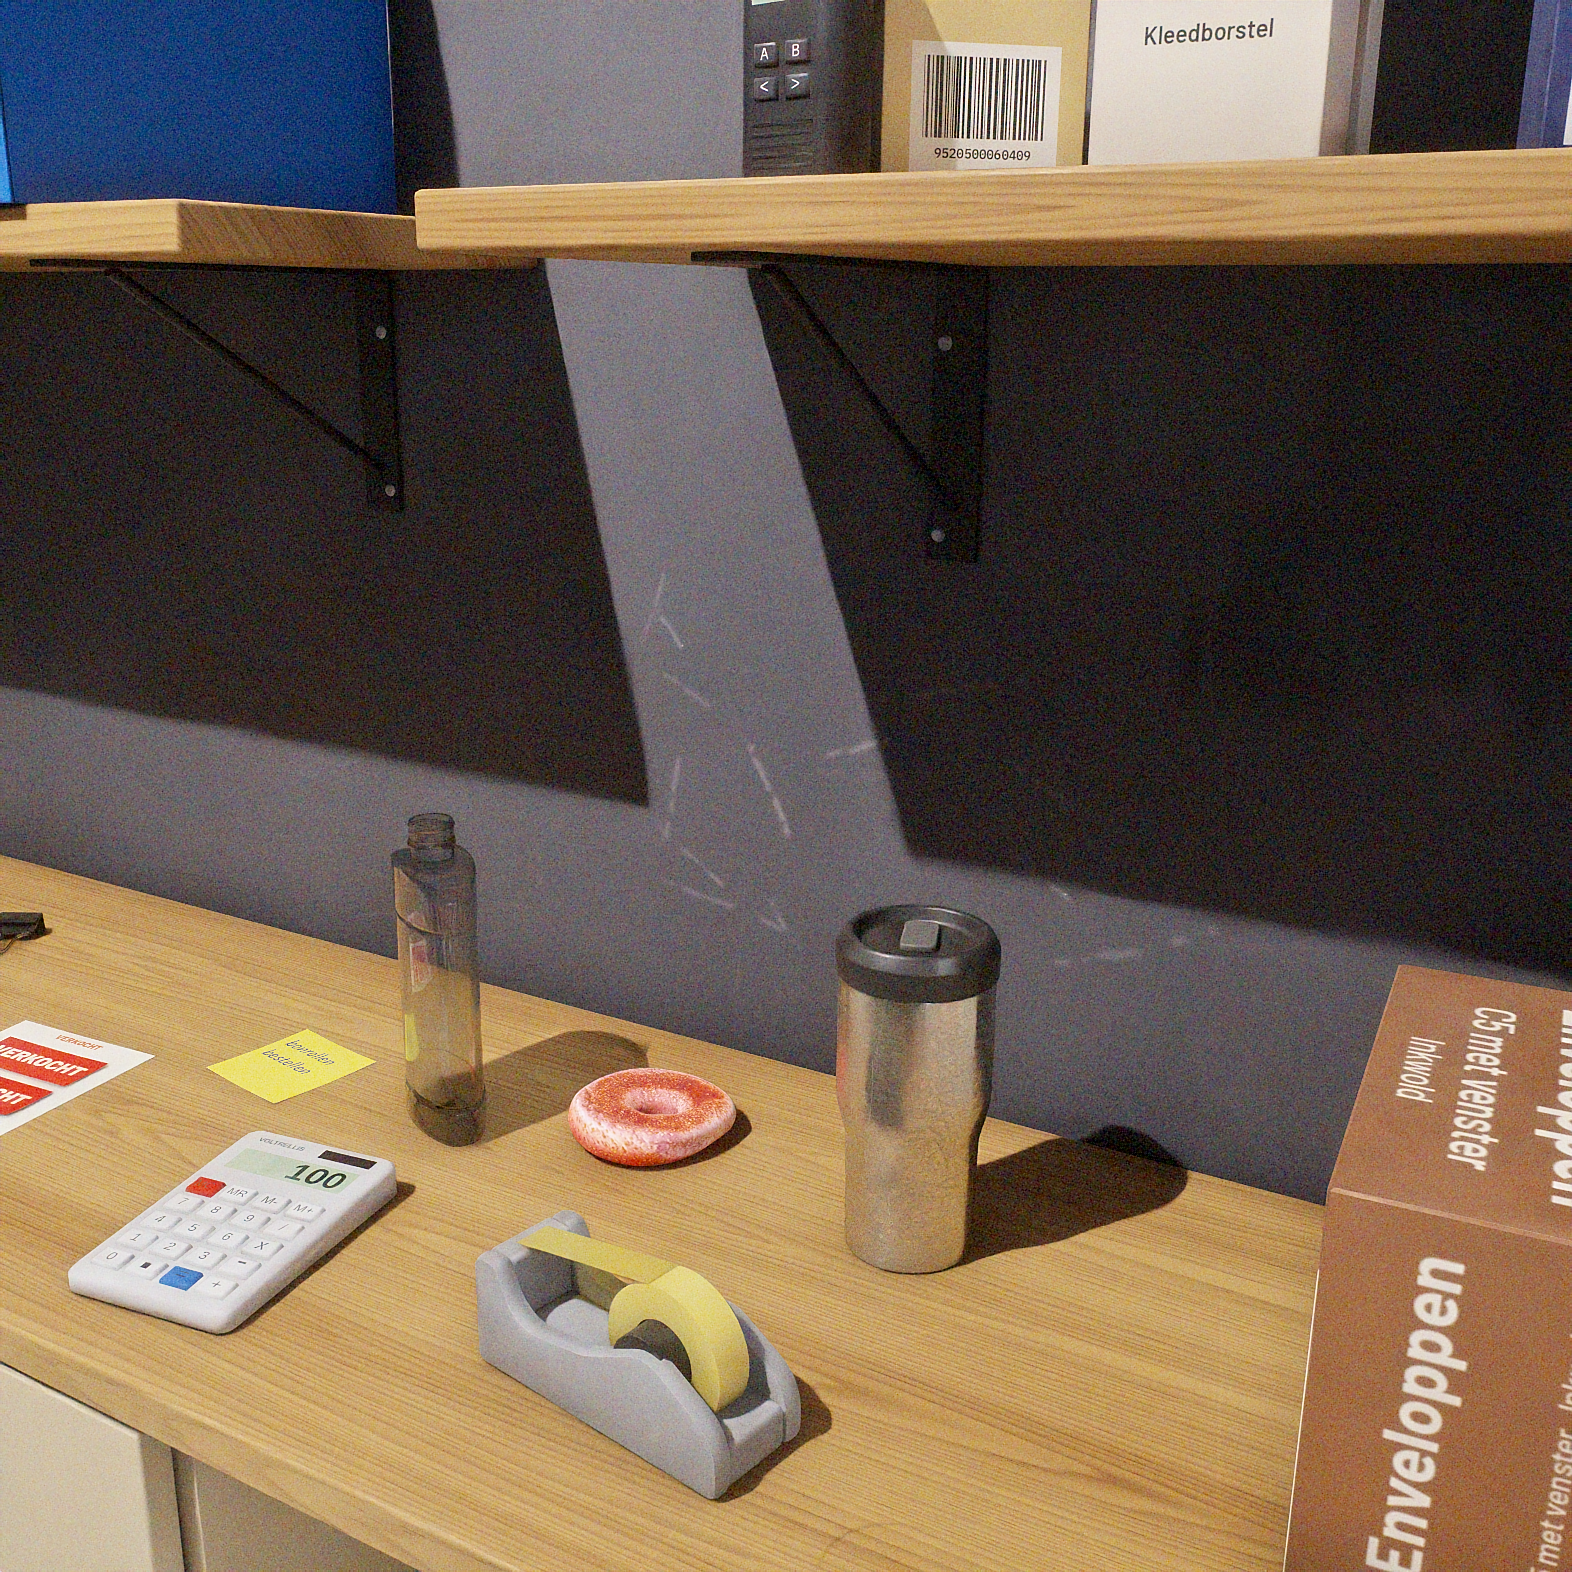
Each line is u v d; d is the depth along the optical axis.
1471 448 0.776
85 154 0.860
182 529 1.241
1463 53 0.739
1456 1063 0.680
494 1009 1.134
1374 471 0.801
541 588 1.080
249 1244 0.817
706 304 0.966
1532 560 0.774
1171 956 0.916
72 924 1.282
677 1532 0.651
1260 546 0.837
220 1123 0.973
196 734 1.289
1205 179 0.542
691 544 1.012
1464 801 0.816
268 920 1.299
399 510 1.122
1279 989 0.889
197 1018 1.115
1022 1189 0.907
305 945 1.244
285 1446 0.698
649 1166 0.928
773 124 0.727
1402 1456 0.596
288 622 1.207
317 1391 0.734
